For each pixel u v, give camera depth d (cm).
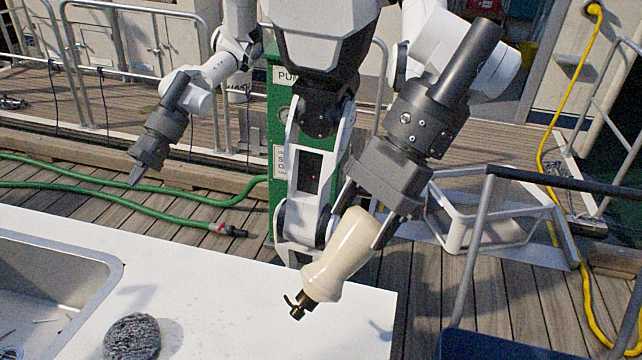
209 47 240.7
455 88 44.8
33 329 83.2
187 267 78.6
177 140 103.4
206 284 75.6
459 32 47.1
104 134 290.8
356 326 70.2
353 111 117.1
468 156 296.5
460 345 110.9
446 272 202.9
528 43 467.1
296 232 126.1
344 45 96.1
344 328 69.7
